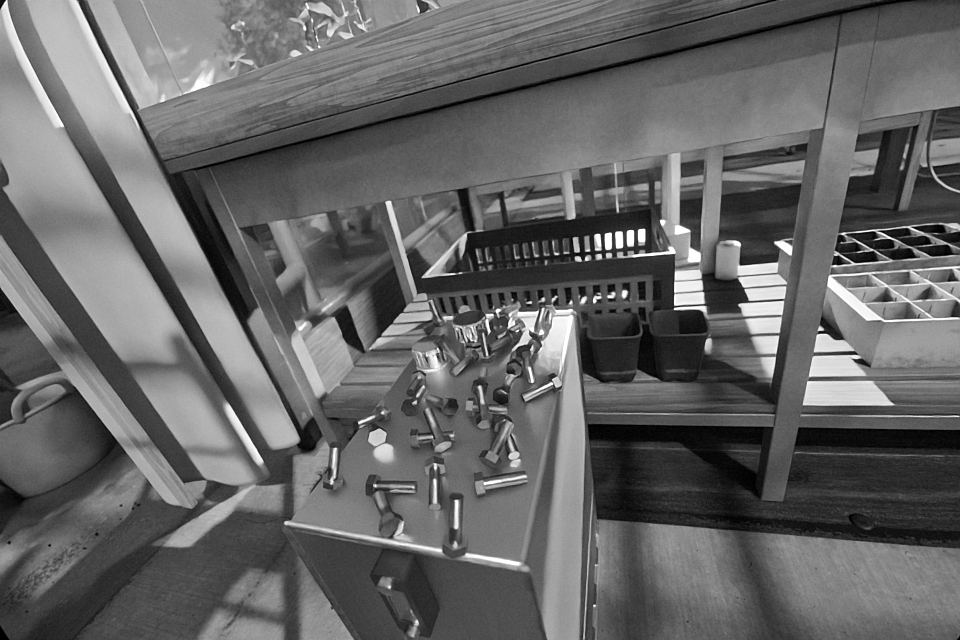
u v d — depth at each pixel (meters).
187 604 0.870
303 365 0.986
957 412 0.643
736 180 3.155
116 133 0.718
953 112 3.834
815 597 0.657
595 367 0.930
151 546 1.036
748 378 0.797
